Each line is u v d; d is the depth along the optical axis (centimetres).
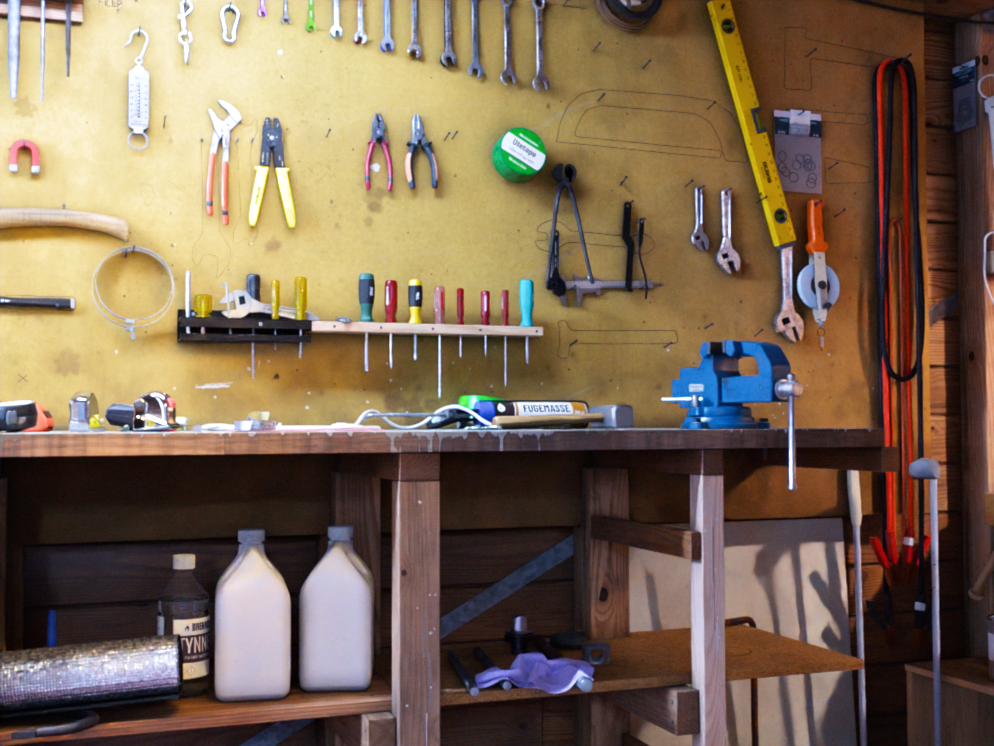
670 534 224.6
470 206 256.6
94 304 229.8
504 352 258.0
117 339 231.0
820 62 288.4
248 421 195.3
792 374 218.0
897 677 302.8
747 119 276.5
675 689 218.5
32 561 234.7
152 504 232.1
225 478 237.0
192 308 236.0
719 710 218.0
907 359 291.7
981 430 305.1
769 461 270.2
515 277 259.5
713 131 277.6
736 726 280.7
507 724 266.9
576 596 271.7
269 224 241.8
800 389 217.7
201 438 187.9
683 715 216.9
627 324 268.3
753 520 290.5
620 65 270.0
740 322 278.2
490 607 266.5
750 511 277.3
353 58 249.0
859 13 292.7
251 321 232.7
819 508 283.7
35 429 208.4
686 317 273.5
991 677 263.2
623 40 270.5
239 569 201.9
